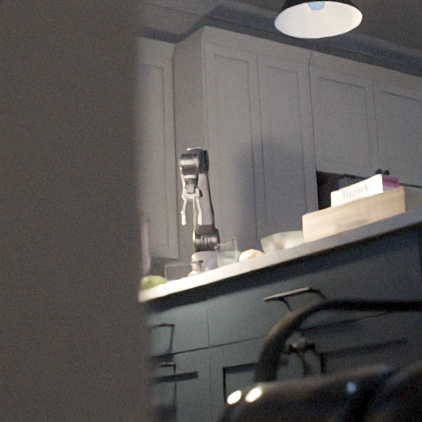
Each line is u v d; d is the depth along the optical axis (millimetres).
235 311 2489
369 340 2067
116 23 460
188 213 4884
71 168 429
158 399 2781
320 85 5368
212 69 4942
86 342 415
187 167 3161
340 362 2149
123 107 452
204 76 4904
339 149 5344
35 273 408
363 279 2102
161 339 2781
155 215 4898
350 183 5034
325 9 3151
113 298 427
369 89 5577
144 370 428
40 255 411
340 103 5427
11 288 400
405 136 5678
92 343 416
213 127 4865
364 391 992
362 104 5527
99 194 434
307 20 3166
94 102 443
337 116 5391
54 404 400
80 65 443
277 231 4967
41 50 433
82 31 448
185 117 4997
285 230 4999
